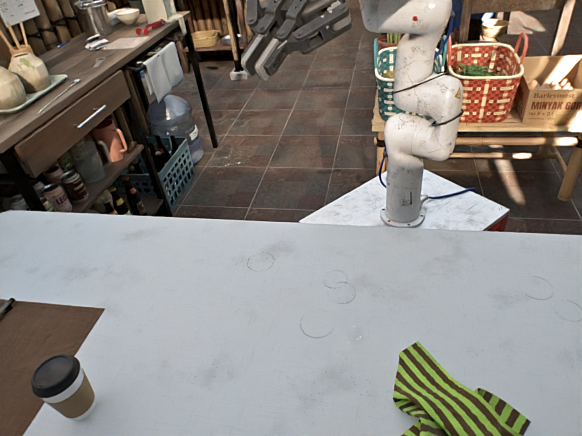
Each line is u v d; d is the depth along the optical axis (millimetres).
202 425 637
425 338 716
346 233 944
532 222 1980
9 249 1019
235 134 2982
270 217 2204
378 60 2121
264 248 932
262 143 2840
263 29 437
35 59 1525
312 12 434
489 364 668
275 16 441
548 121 1882
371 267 856
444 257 858
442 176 2339
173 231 1011
